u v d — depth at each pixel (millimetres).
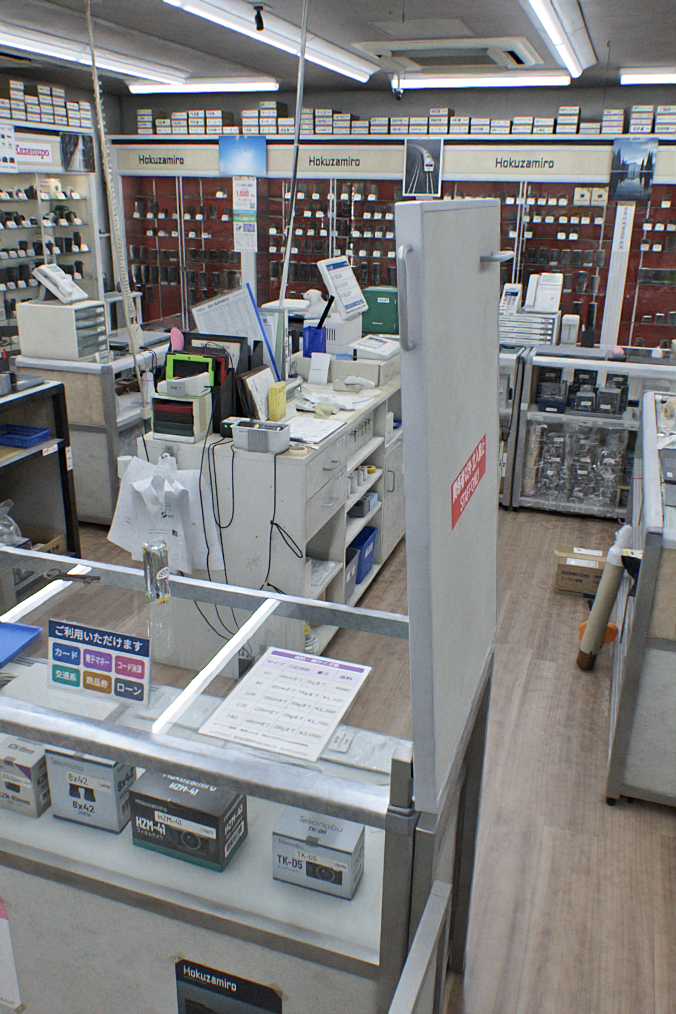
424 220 962
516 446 4993
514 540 4525
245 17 3739
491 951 2077
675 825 2503
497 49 4480
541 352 4627
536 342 4889
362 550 3746
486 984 1990
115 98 7465
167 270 7560
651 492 2550
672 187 6322
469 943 2098
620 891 2263
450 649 1258
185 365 3081
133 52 5041
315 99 6983
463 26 4040
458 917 1966
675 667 2371
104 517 4496
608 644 3500
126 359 4343
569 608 3797
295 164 3470
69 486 3958
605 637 3369
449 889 1240
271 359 3396
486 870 2324
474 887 2267
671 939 2120
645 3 3492
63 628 1476
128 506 3062
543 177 6196
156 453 2984
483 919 2168
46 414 3887
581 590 3894
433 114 6302
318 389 3769
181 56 5163
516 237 6403
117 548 4334
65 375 4277
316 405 3390
